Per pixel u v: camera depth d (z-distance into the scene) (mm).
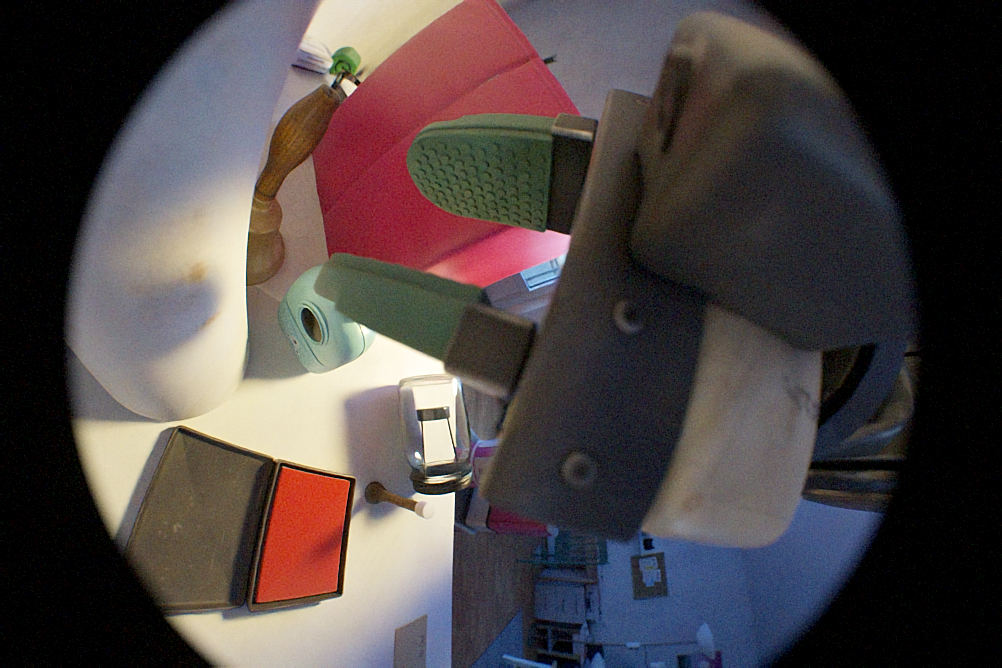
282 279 148
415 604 142
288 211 156
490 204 69
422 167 59
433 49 104
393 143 146
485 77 106
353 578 113
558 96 98
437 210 150
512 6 324
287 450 120
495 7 76
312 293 108
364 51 279
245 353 90
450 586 191
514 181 55
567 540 1681
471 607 867
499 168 52
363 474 174
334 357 126
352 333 123
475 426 1711
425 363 318
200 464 61
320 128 67
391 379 250
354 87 259
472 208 74
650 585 1329
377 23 209
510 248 188
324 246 197
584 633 1132
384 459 203
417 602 145
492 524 795
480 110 117
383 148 149
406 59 112
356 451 177
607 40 405
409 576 157
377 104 133
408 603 137
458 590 867
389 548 158
